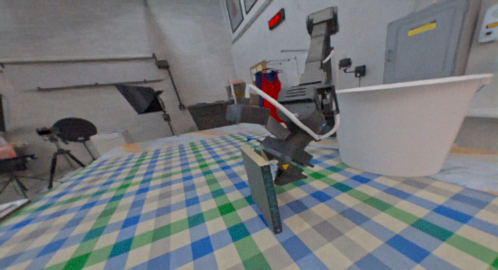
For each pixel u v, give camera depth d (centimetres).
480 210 25.9
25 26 266.6
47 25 275.1
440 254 20.4
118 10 302.1
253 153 26.8
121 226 33.0
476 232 22.5
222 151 74.1
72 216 38.7
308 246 23.6
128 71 318.6
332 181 39.2
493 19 81.4
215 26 366.9
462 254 20.1
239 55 358.9
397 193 32.2
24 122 295.1
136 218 34.9
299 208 31.6
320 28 44.9
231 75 407.8
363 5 129.7
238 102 432.7
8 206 72.2
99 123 335.5
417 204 28.8
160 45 339.0
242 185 42.7
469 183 32.5
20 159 279.3
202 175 51.8
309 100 24.0
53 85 285.5
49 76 280.8
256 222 29.5
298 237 25.3
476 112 84.9
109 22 301.9
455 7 84.3
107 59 307.9
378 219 26.7
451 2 85.0
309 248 23.3
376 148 36.9
